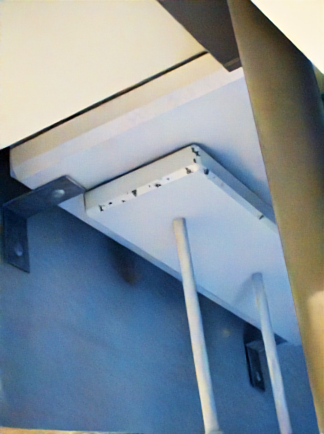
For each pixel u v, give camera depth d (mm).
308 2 153
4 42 344
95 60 359
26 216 603
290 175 281
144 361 676
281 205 281
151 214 587
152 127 540
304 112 290
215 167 568
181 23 338
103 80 370
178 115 533
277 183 284
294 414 881
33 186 578
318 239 269
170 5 329
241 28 314
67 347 598
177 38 354
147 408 655
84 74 366
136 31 348
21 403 536
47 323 589
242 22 314
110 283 675
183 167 553
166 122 538
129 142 550
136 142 551
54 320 597
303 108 291
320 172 280
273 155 288
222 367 783
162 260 641
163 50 359
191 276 575
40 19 336
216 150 568
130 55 359
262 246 642
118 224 593
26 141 577
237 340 830
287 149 285
